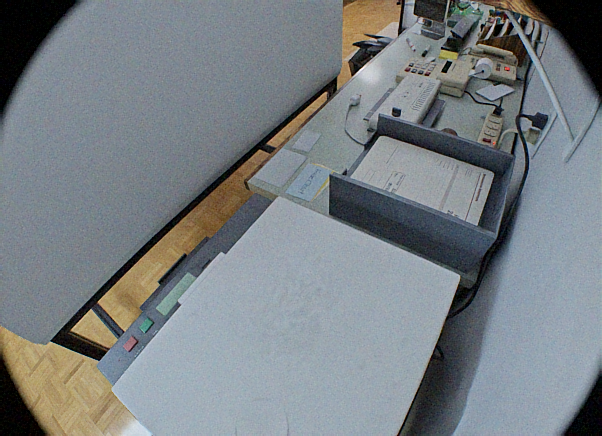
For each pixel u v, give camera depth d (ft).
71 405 3.698
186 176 2.318
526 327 0.942
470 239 1.618
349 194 1.935
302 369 1.116
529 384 0.742
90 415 3.621
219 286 1.362
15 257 1.420
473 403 1.060
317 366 1.119
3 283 1.390
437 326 1.169
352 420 0.996
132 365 1.164
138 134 1.811
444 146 2.156
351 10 12.910
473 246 1.643
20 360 4.103
